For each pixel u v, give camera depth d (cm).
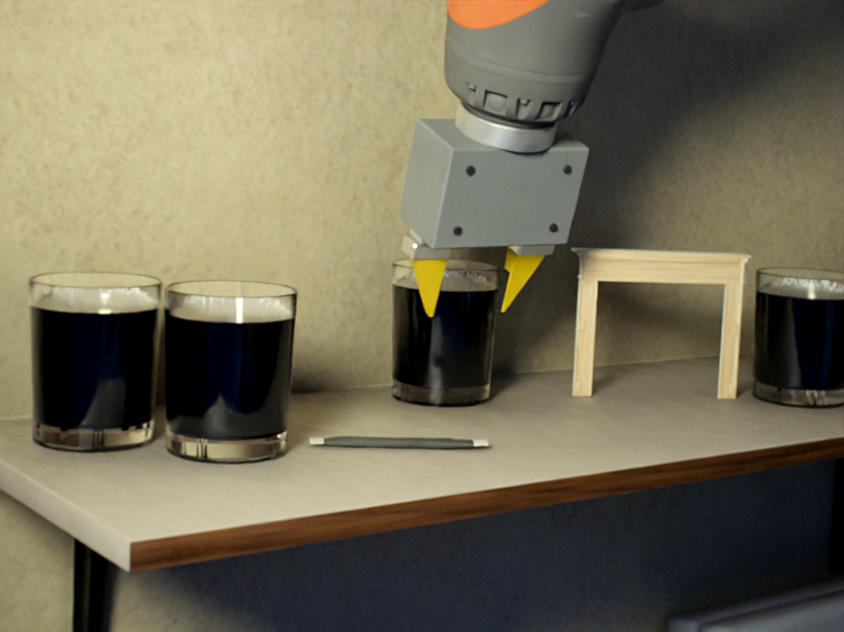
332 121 108.6
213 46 102.1
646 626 134.7
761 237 138.0
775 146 137.7
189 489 81.2
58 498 78.7
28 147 95.1
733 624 131.3
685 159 130.9
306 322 109.2
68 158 96.8
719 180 133.8
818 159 141.6
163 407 102.1
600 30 94.4
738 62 133.5
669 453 95.5
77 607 100.5
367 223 111.4
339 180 109.5
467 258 117.5
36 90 95.0
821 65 140.3
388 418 102.0
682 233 131.7
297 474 85.6
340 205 109.8
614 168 125.9
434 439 93.3
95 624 101.1
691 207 132.0
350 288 111.2
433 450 93.2
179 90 101.0
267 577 109.7
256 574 109.1
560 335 124.4
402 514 81.2
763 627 131.8
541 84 94.4
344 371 111.7
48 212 96.4
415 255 101.2
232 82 103.3
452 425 100.8
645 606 134.3
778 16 136.0
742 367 130.1
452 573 120.3
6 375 96.0
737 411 110.4
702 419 106.8
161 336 102.3
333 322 110.6
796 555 146.5
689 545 136.9
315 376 110.2
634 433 101.0
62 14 95.4
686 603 137.6
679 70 129.2
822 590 143.8
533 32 92.4
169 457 88.2
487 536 122.1
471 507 84.1
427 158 99.3
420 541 118.0
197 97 101.8
